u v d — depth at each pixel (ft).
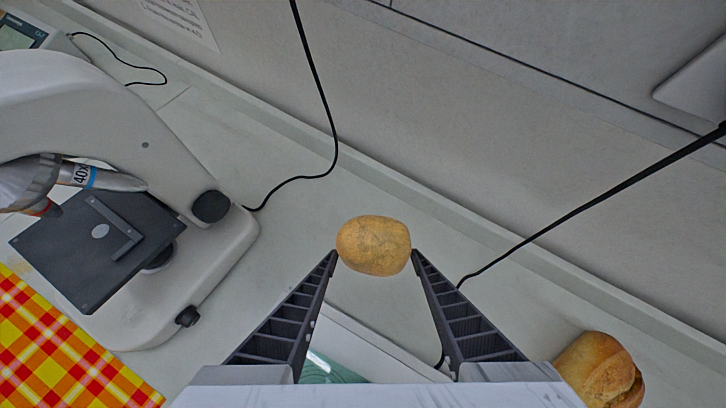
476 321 0.345
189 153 1.031
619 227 1.153
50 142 0.669
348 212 1.659
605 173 0.995
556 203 1.231
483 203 1.507
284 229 1.578
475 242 1.634
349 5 0.846
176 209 1.124
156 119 0.858
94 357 1.227
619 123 0.712
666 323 1.309
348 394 0.190
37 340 1.240
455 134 1.221
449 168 1.425
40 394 1.154
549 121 0.952
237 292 1.403
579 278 1.384
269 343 0.311
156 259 1.218
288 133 1.808
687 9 0.504
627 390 1.130
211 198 1.182
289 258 1.504
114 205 1.057
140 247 0.992
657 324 1.345
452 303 0.411
